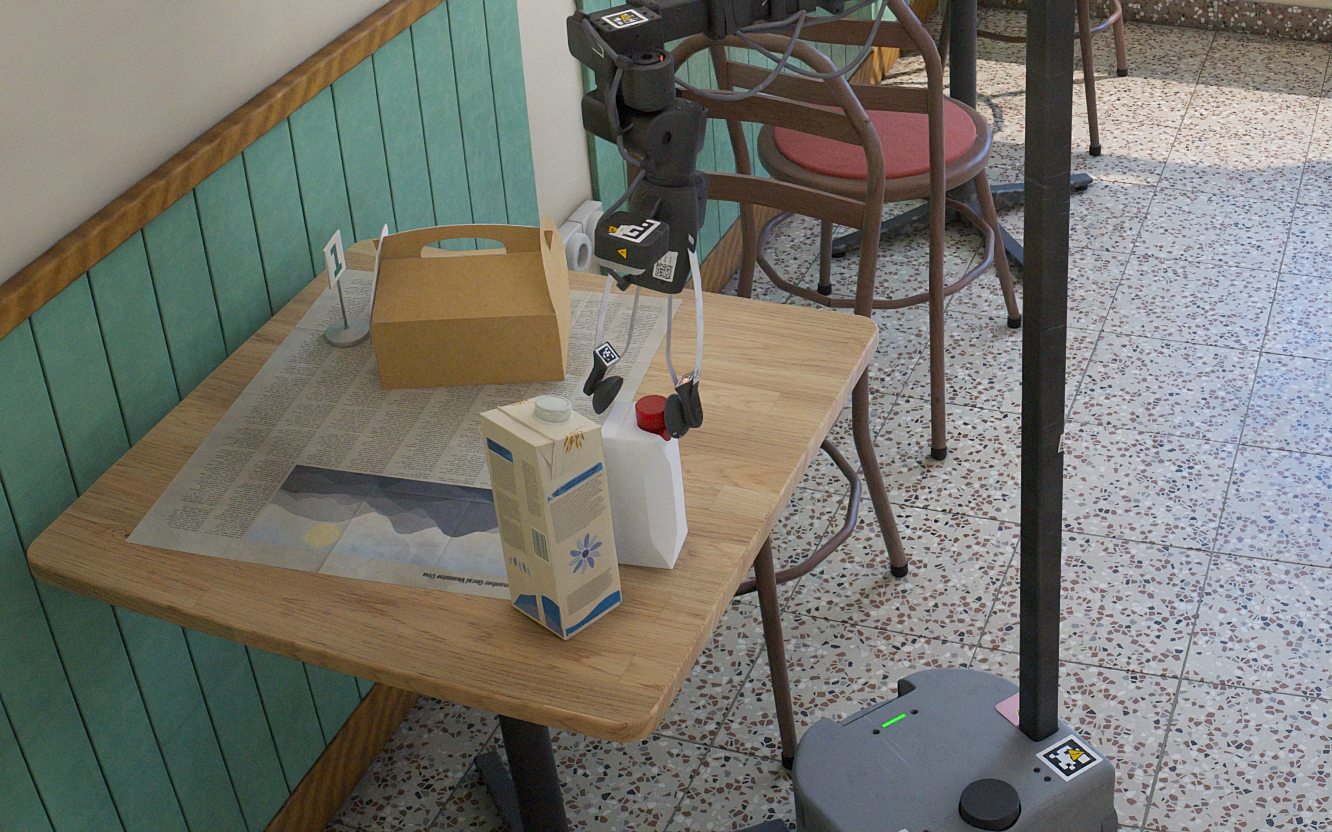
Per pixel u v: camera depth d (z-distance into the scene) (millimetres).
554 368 1887
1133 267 3650
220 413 1791
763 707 2470
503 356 1869
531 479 1462
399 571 1590
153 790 1815
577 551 1510
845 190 2937
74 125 1672
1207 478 3016
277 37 2018
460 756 2328
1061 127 1902
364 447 1760
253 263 1986
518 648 1511
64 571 1534
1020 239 3738
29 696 1607
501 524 1518
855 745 2201
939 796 2128
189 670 1886
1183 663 2598
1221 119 4291
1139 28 4775
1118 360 3338
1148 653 2614
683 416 1586
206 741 1919
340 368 1886
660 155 1520
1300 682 2564
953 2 3593
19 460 1595
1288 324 3471
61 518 1604
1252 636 2655
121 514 1622
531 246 1904
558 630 1523
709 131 3373
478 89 2491
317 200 2111
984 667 2573
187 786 1880
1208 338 3417
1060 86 1882
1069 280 3595
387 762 2302
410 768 2297
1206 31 4772
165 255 1820
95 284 1704
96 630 1718
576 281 2084
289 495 1677
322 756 2171
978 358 3327
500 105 2560
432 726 2376
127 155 1761
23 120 1595
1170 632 2659
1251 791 2361
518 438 1452
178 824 1860
